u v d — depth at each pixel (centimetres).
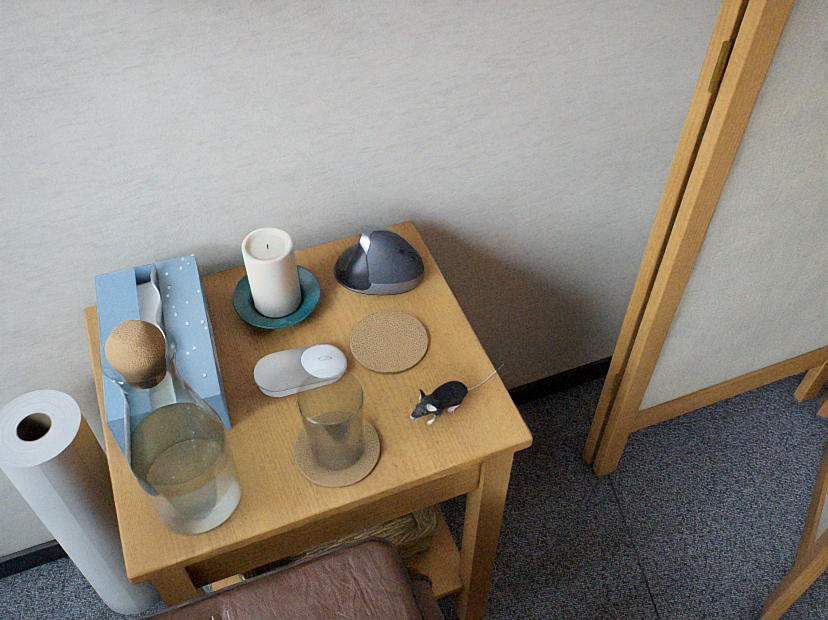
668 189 104.1
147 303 97.7
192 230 103.4
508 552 145.3
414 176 110.6
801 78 92.4
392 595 78.6
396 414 93.2
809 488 153.0
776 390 167.4
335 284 106.2
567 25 101.5
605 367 166.9
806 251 121.8
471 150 111.0
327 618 76.9
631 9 103.4
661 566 143.4
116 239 100.1
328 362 95.9
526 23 99.0
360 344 99.2
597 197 128.1
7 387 111.5
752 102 90.9
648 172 128.2
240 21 85.5
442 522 132.9
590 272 142.4
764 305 129.5
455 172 112.9
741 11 84.6
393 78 97.8
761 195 106.6
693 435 160.6
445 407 91.6
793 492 152.5
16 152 87.0
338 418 92.3
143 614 138.6
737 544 146.0
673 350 129.3
